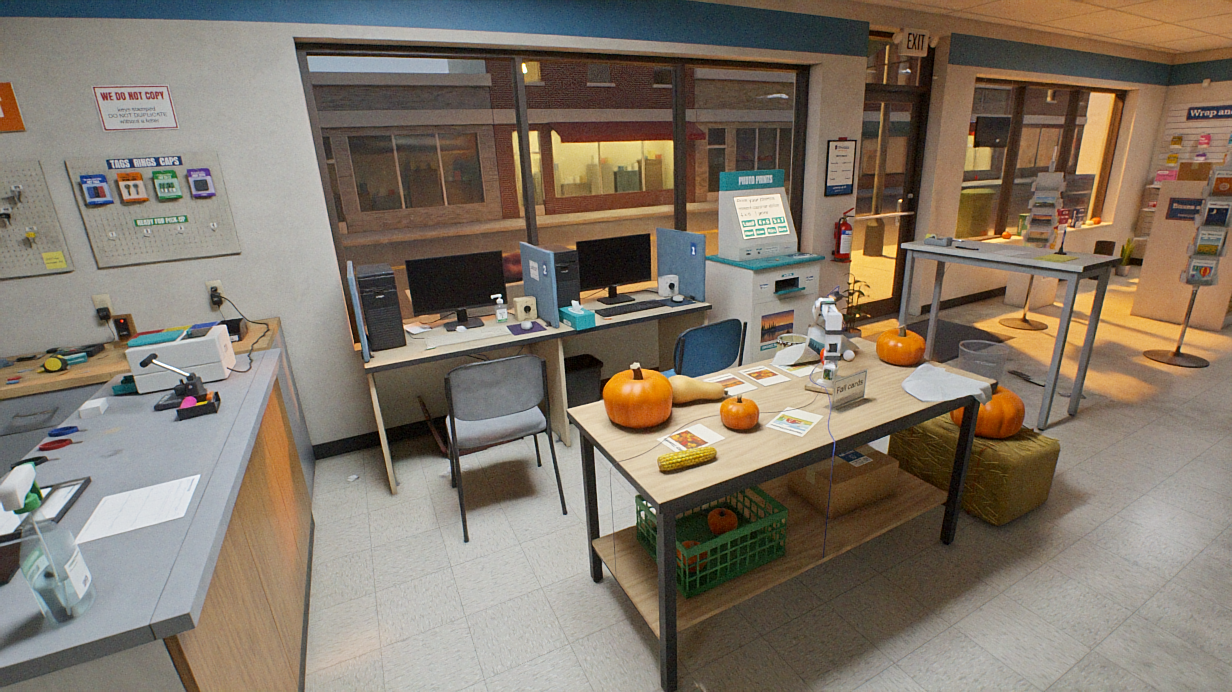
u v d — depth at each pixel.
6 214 2.251
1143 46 6.042
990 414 2.338
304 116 2.714
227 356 2.046
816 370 2.179
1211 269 3.726
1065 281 6.577
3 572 0.986
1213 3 4.197
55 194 2.353
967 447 2.090
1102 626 1.805
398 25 2.791
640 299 3.553
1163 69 6.510
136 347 1.860
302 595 1.963
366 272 2.713
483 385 2.292
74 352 2.315
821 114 4.213
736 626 1.911
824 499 2.135
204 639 1.033
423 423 3.422
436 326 3.153
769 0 3.739
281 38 2.583
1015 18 4.693
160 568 1.007
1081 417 3.242
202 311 2.734
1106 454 2.834
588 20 3.223
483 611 2.030
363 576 2.232
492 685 1.728
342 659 1.840
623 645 1.857
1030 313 5.355
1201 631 1.750
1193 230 4.621
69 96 2.288
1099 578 2.013
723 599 1.754
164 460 1.415
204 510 1.188
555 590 2.119
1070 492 2.538
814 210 4.444
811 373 2.151
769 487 2.346
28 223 2.322
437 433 3.173
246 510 1.499
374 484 2.907
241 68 2.544
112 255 2.492
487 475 2.950
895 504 2.184
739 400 1.742
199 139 2.543
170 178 2.492
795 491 2.295
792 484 2.306
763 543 1.995
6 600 0.930
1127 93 6.479
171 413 1.713
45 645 0.833
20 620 0.884
